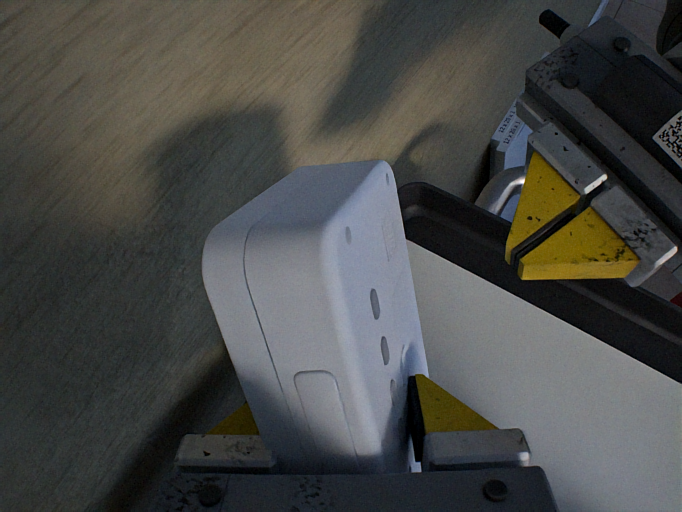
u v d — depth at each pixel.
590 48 0.162
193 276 0.257
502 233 0.339
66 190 0.161
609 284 0.311
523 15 0.634
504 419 0.294
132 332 0.232
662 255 0.137
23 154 0.140
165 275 0.235
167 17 0.162
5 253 0.150
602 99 0.151
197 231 0.241
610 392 0.295
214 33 0.186
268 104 0.241
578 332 0.316
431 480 0.119
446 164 0.647
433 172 0.605
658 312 0.302
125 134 0.172
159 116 0.183
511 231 0.158
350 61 0.291
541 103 0.172
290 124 0.268
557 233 0.153
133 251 0.207
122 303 0.216
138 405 0.267
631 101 0.143
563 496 0.270
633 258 0.142
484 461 0.129
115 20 0.145
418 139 0.486
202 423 0.357
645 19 1.697
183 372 0.296
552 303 0.329
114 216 0.187
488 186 0.355
